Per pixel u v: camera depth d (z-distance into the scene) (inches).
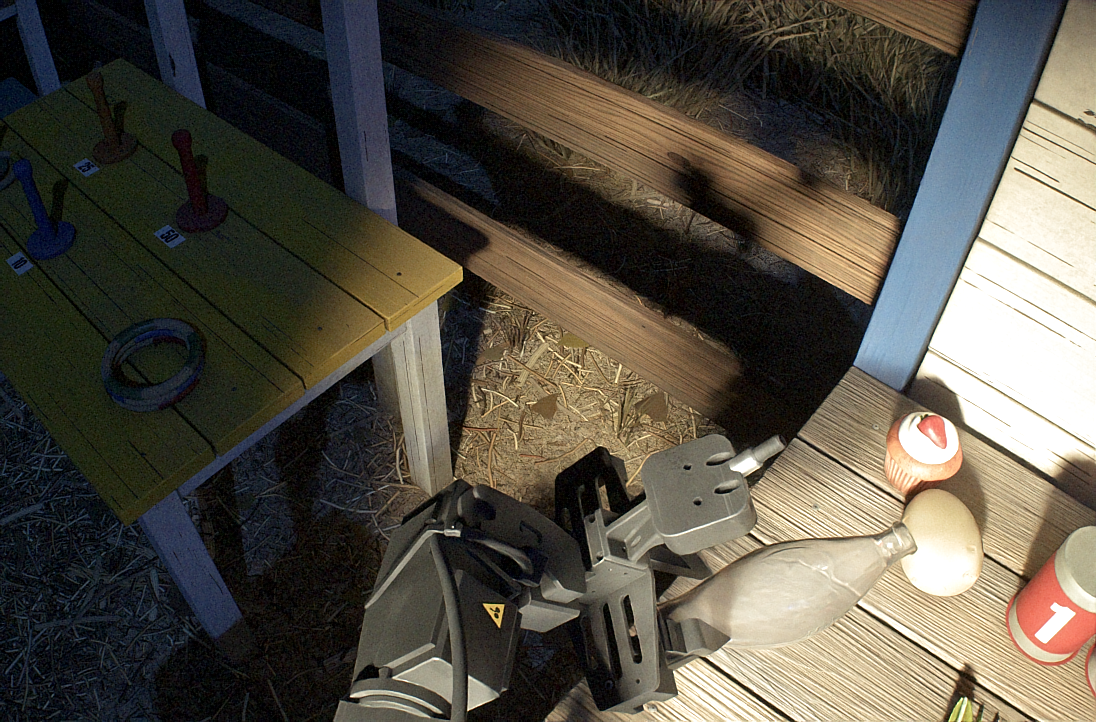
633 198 94.99
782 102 110.14
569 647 60.74
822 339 81.68
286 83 110.16
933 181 29.29
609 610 19.54
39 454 69.73
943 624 28.45
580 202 94.21
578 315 62.11
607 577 18.24
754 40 102.51
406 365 58.54
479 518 16.33
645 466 17.44
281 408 47.27
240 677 57.93
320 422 73.43
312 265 53.80
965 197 28.75
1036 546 30.54
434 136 102.00
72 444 43.90
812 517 31.43
